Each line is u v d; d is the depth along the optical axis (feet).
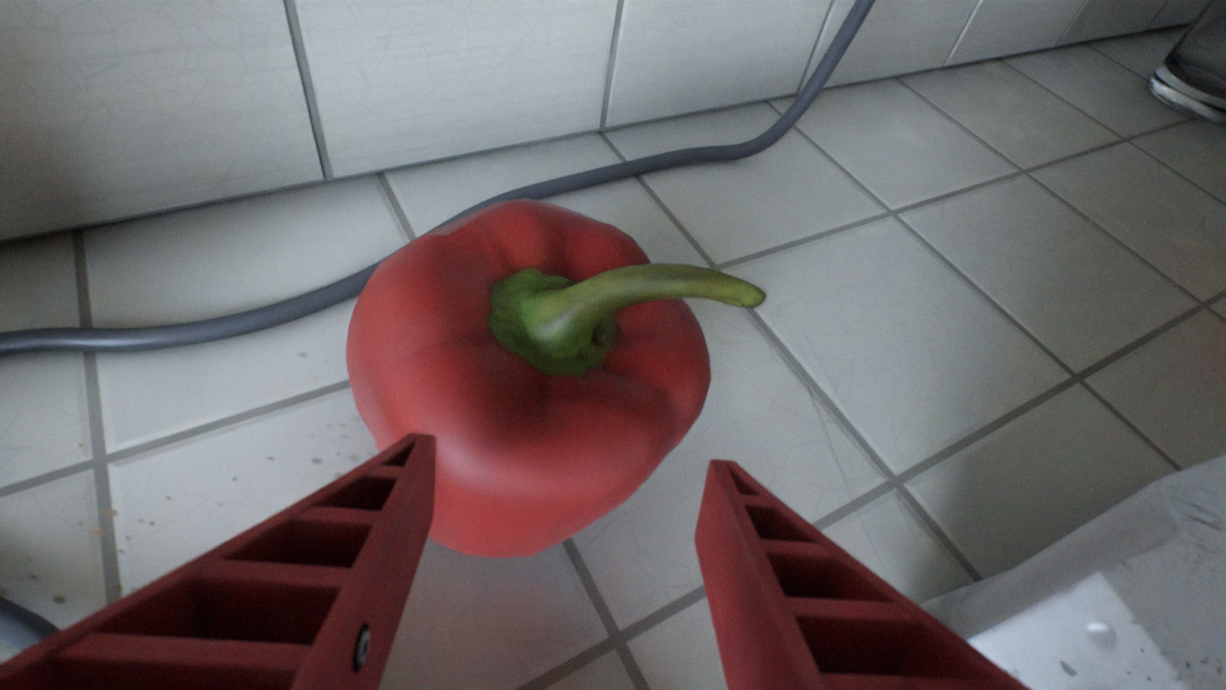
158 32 0.615
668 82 0.977
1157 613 0.337
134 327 0.648
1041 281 0.920
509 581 0.545
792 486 0.645
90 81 0.616
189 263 0.710
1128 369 0.829
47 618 0.477
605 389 0.434
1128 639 0.337
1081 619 0.362
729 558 0.282
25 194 0.657
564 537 0.462
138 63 0.625
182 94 0.663
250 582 0.211
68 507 0.529
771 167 1.001
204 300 0.682
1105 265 0.969
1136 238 1.030
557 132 0.941
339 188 0.824
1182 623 0.335
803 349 0.766
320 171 0.801
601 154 0.956
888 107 1.185
